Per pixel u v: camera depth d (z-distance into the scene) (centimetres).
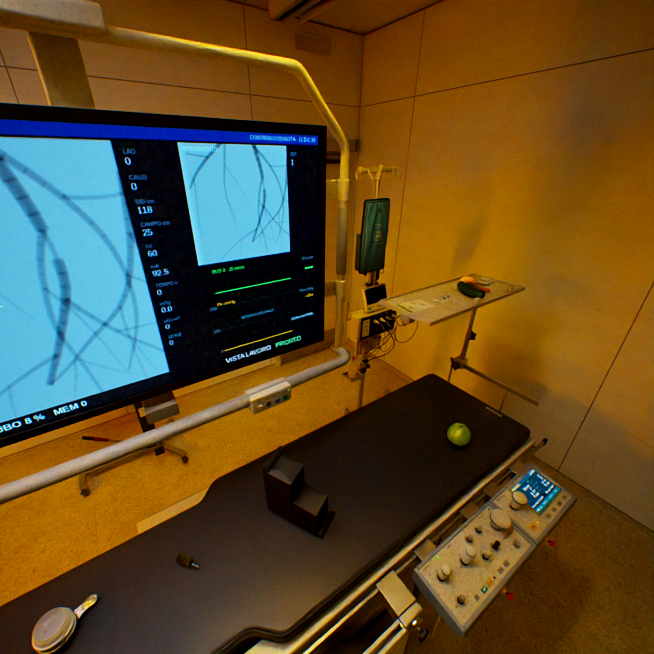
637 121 157.6
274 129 92.9
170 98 218.6
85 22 65.0
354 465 138.3
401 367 343.2
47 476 87.3
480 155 221.9
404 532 113.4
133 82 205.1
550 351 217.2
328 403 308.6
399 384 335.2
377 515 118.6
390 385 333.7
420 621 98.3
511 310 231.7
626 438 194.6
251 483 130.5
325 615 97.0
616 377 190.9
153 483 231.4
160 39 73.8
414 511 120.1
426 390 184.1
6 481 233.0
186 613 92.8
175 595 96.7
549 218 198.1
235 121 86.5
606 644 153.7
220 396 318.1
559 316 207.4
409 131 262.6
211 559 105.4
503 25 192.2
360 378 214.2
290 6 202.7
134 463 246.9
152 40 73.1
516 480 139.4
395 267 313.5
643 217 164.4
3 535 199.1
